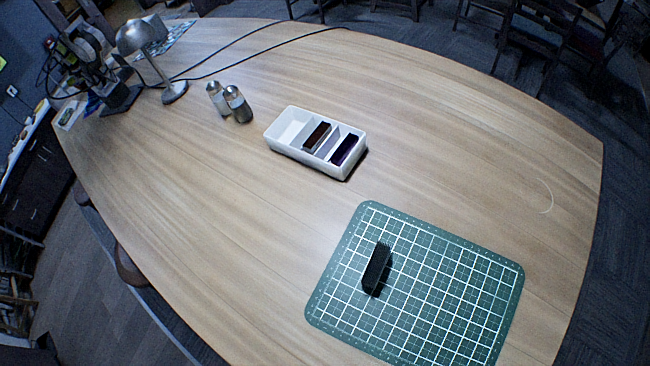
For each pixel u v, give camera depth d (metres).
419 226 0.428
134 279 0.767
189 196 0.509
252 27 0.714
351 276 0.416
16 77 1.006
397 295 0.398
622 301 1.062
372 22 2.056
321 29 0.651
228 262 0.451
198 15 2.758
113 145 0.625
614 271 1.130
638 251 1.126
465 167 0.455
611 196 1.274
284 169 0.496
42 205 1.673
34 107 1.375
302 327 0.402
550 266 0.379
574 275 0.366
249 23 0.730
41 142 1.420
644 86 1.564
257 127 0.542
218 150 0.537
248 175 0.503
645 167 1.288
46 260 1.723
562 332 0.341
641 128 1.401
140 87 0.701
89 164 0.624
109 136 0.647
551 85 1.620
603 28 0.865
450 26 1.952
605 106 1.510
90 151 0.647
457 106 0.502
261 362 0.391
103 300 1.483
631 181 1.278
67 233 1.763
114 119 0.676
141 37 0.421
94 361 1.340
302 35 0.650
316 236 0.446
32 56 1.054
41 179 1.568
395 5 1.941
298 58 0.610
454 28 1.878
